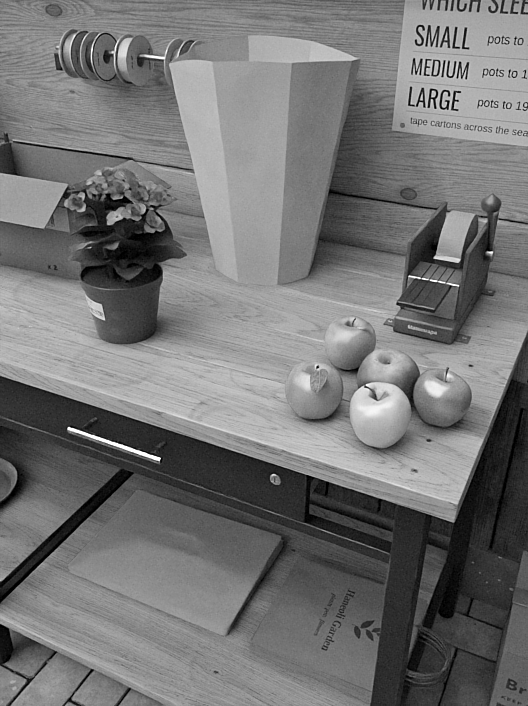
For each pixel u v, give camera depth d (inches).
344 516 73.41
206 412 39.32
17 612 62.71
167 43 60.76
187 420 38.79
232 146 47.39
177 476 43.97
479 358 44.71
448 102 52.83
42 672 65.83
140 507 72.73
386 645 41.99
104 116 66.88
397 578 39.21
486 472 66.53
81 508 74.36
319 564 65.93
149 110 64.44
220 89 45.15
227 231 51.89
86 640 60.32
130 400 40.23
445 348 45.74
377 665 43.12
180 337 46.52
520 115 51.09
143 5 60.21
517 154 52.33
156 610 63.02
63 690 64.30
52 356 44.25
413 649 60.07
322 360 44.25
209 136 48.16
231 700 55.81
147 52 59.78
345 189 59.44
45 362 43.63
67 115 68.72
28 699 63.54
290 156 47.63
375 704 44.81
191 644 60.08
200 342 45.98
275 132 46.49
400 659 41.98
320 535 40.84
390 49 53.01
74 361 43.78
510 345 46.18
